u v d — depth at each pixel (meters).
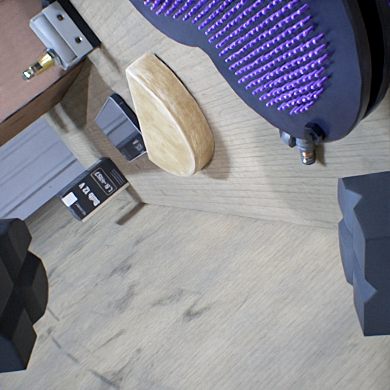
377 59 0.185
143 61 0.439
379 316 0.075
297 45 0.193
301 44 0.190
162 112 0.442
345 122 0.203
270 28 0.199
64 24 0.513
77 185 0.842
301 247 0.434
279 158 0.403
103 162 0.855
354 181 0.078
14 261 0.083
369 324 0.076
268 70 0.219
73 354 0.551
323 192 0.387
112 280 0.673
